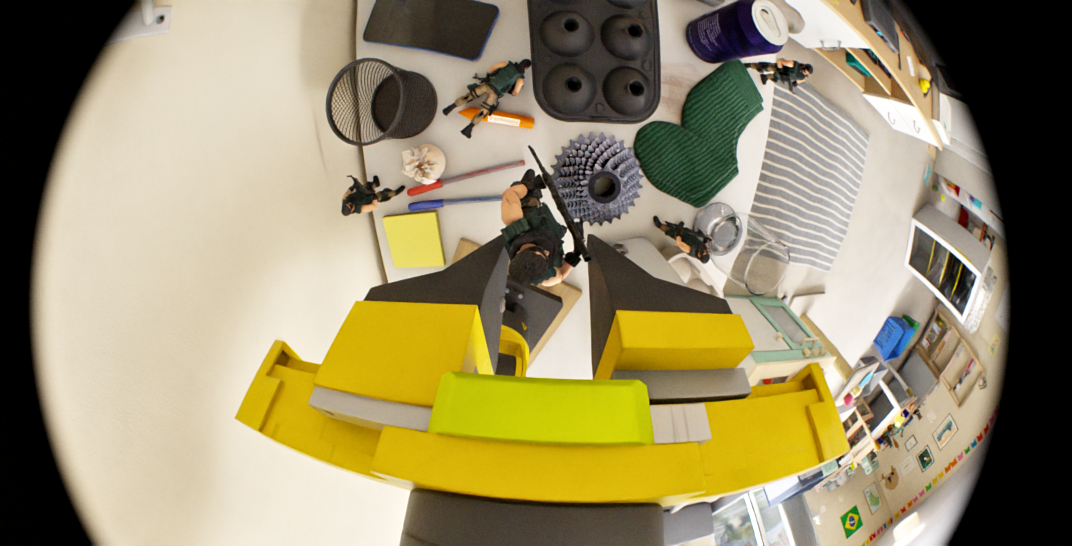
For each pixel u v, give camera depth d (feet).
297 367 0.250
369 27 0.637
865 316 4.080
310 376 0.226
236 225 0.481
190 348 0.354
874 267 3.265
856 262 3.310
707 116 0.791
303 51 0.507
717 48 0.535
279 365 0.234
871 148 1.955
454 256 1.201
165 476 0.203
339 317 1.004
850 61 1.091
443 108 0.875
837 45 0.896
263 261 0.596
